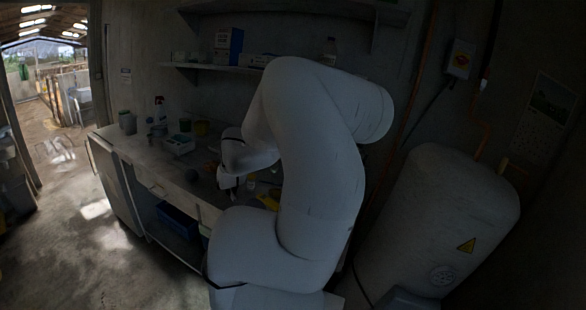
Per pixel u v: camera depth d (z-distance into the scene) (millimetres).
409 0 605
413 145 868
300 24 852
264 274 197
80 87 3058
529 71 461
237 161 494
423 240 545
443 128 771
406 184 633
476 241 431
